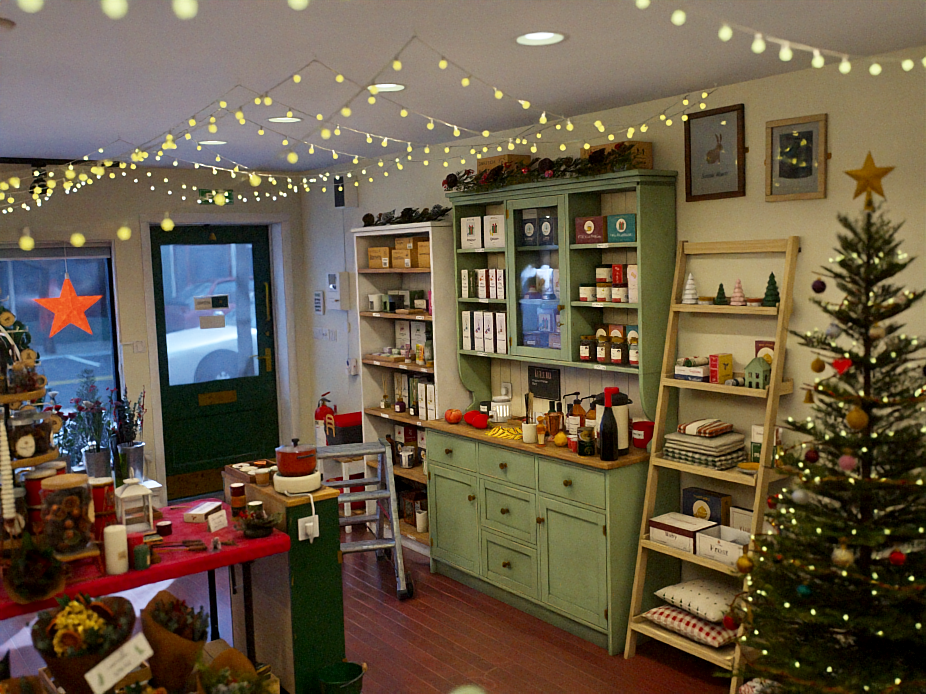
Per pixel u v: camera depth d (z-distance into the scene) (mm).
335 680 3521
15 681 2595
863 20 2751
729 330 3881
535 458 4252
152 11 2397
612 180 4003
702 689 3628
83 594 2826
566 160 4179
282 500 3461
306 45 2836
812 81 3476
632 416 4342
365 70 3246
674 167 4047
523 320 4741
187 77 3265
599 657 3943
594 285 4242
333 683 3359
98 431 5755
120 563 3030
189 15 2448
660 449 3967
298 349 7049
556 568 4207
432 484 4977
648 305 3974
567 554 4137
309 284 6995
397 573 4681
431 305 5169
